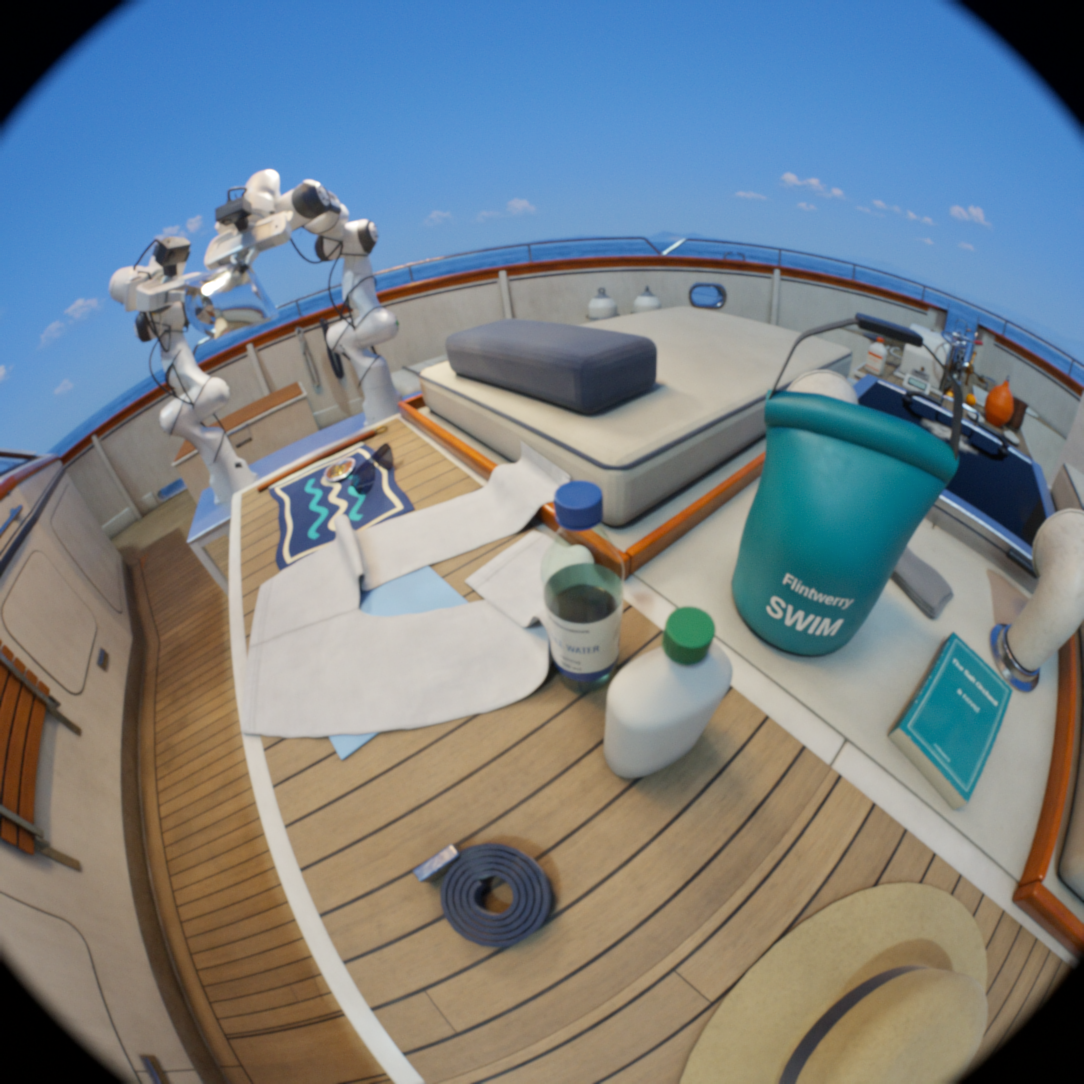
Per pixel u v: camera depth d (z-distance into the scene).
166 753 0.863
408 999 0.172
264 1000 0.352
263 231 0.507
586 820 0.299
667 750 0.277
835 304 2.307
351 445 0.931
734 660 0.405
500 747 0.361
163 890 0.502
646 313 1.262
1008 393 0.959
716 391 0.659
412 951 0.210
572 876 0.261
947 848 0.176
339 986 0.174
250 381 2.290
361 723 0.382
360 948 0.206
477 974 0.196
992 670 0.269
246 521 0.740
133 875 0.454
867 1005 0.078
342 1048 0.301
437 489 0.722
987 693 0.253
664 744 0.261
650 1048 0.128
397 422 1.006
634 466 0.516
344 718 0.387
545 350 0.603
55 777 0.389
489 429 0.745
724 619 0.442
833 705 0.334
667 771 0.323
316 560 0.603
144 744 0.872
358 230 0.902
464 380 0.828
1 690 0.303
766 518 0.350
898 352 1.938
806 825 0.253
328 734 0.373
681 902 0.229
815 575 0.309
